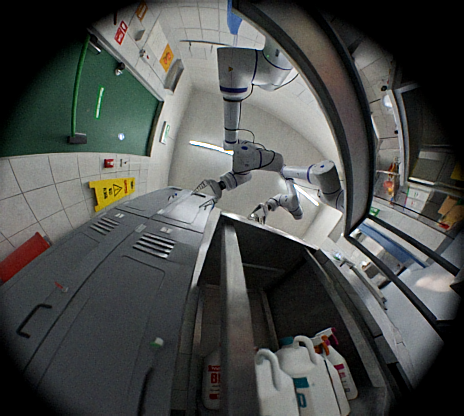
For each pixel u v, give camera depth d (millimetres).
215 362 203
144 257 254
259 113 1021
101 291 116
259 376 70
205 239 1155
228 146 661
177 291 218
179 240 376
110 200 619
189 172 1773
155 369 59
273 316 550
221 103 931
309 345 104
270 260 543
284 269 612
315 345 123
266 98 658
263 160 340
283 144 1355
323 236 1940
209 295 632
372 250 1252
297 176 617
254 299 697
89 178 331
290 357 108
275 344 354
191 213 604
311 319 296
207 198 1013
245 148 316
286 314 461
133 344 79
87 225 206
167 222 444
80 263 116
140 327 112
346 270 317
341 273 255
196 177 1842
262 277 655
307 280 433
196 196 955
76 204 285
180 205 653
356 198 232
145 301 162
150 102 420
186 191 1014
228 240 270
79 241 148
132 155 681
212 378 143
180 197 796
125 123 383
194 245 384
